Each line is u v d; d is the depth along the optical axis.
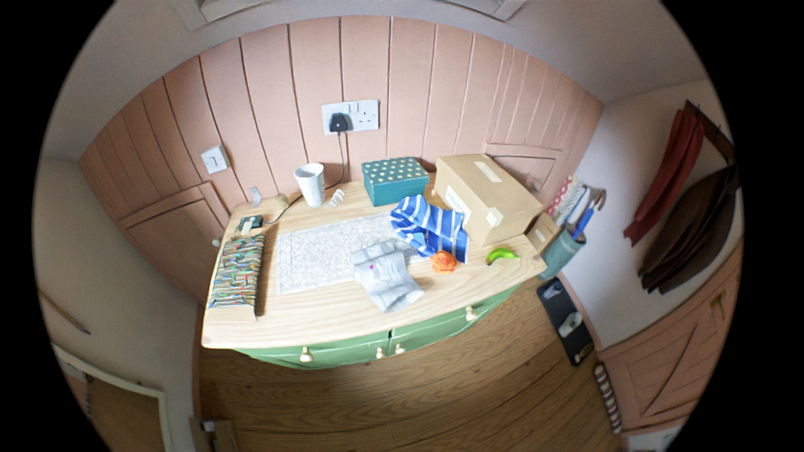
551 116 0.605
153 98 0.207
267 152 0.489
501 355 0.896
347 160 0.593
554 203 1.045
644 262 0.463
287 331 0.322
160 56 0.129
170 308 0.651
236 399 0.636
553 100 0.545
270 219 0.521
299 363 0.614
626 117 0.451
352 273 0.414
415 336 0.608
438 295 0.388
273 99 0.390
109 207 0.276
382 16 0.300
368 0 0.245
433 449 0.563
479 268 0.431
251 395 0.680
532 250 0.467
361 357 0.726
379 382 0.830
